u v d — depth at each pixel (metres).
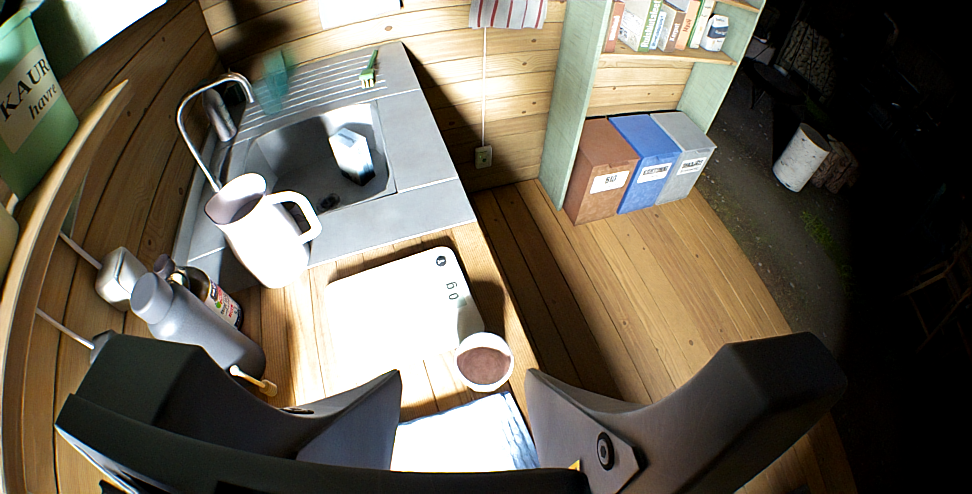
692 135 1.601
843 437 1.166
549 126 1.599
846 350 1.425
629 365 1.404
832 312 1.559
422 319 0.517
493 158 1.698
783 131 2.552
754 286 1.629
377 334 0.501
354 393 0.092
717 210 1.896
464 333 0.509
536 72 1.354
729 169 2.123
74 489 0.140
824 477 1.068
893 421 1.152
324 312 0.533
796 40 3.171
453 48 1.148
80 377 0.225
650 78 1.542
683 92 1.671
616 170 1.493
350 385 0.476
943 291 1.705
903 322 1.518
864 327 1.502
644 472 0.052
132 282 0.340
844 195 2.175
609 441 0.064
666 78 1.566
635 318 1.517
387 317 0.516
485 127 1.521
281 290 0.549
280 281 0.535
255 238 0.452
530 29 1.169
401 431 0.432
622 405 0.079
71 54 0.129
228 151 0.744
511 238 1.712
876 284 1.687
